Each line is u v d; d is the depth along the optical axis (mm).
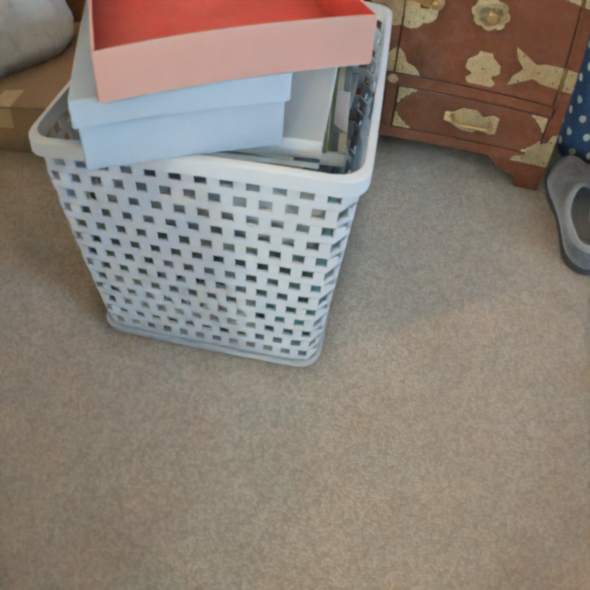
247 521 624
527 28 792
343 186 501
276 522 625
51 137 565
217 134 498
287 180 506
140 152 491
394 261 885
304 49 453
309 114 557
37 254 854
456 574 589
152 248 647
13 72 1001
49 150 522
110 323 768
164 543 598
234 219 565
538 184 1006
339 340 789
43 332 765
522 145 954
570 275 891
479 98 906
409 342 793
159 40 405
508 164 989
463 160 1057
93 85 446
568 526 623
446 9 801
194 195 605
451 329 811
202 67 436
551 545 608
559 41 793
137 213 582
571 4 737
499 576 585
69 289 815
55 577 550
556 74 837
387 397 737
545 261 907
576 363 782
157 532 606
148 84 430
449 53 857
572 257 881
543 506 643
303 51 455
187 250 616
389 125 980
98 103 438
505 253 912
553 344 802
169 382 732
